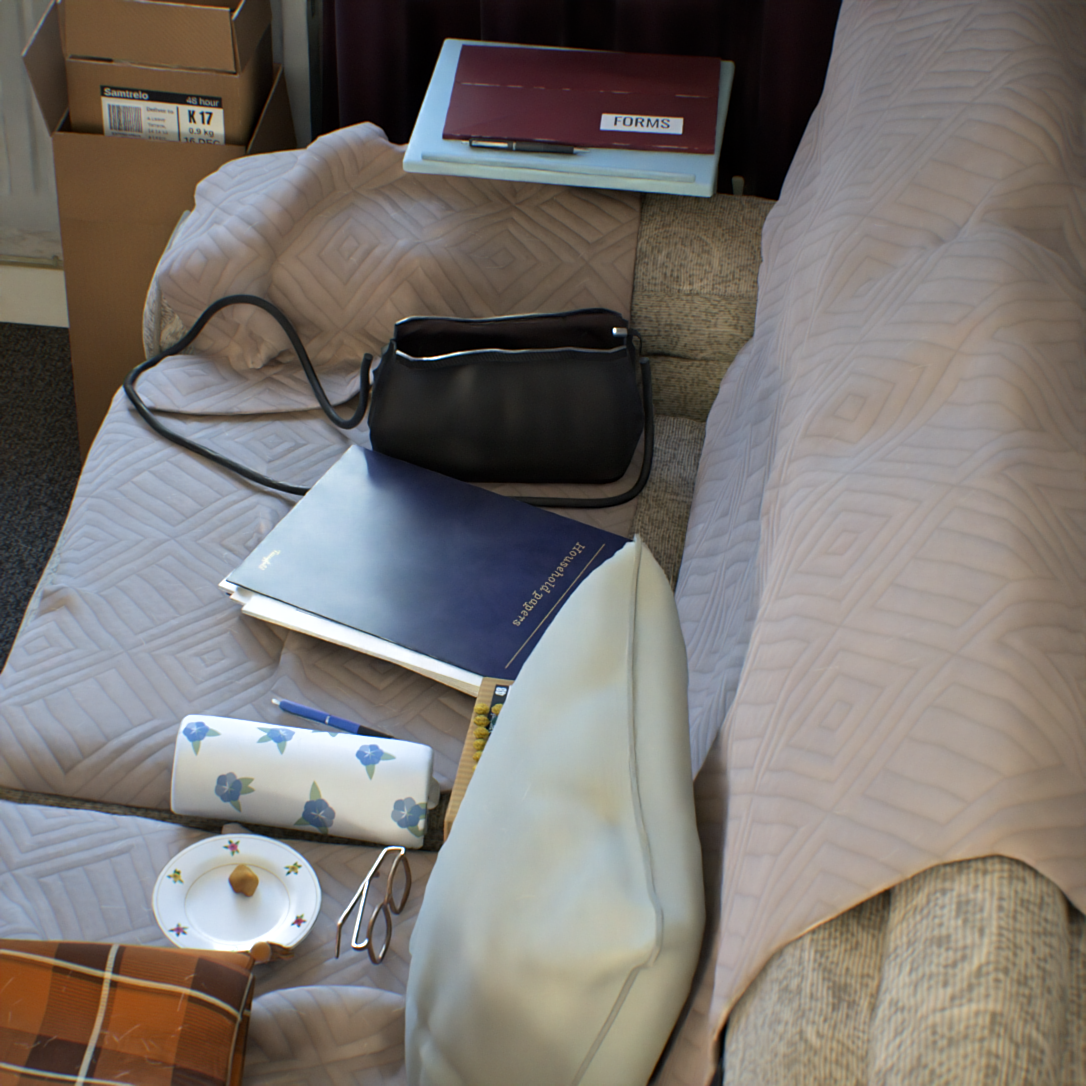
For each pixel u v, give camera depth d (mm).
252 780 2550
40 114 3764
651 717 2077
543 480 2981
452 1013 2069
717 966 1888
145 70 3423
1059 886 1666
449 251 3141
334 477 2905
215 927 2438
